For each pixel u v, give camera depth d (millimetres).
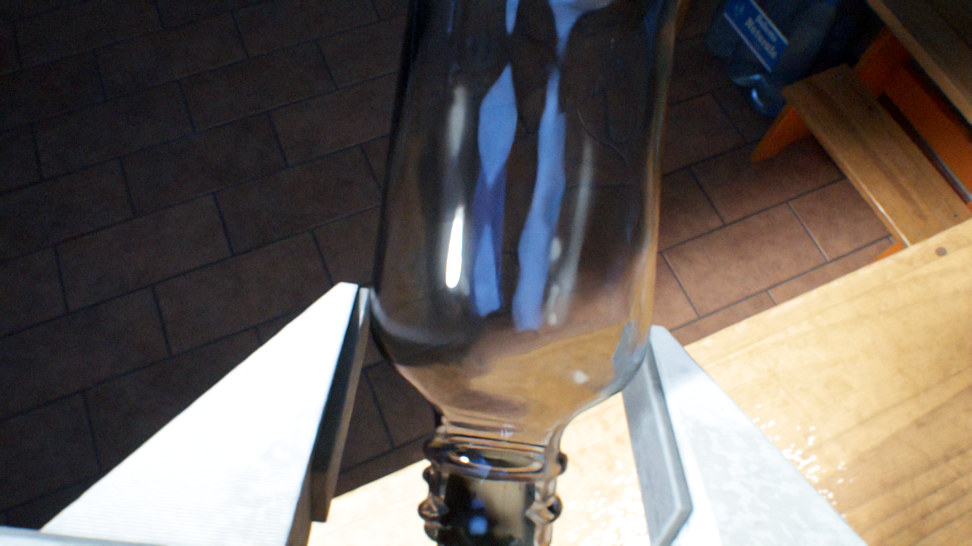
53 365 1139
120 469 65
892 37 1154
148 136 1339
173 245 1244
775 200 1360
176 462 67
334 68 1434
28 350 1146
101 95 1373
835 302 292
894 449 266
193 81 1400
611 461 258
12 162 1297
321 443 76
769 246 1315
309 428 74
